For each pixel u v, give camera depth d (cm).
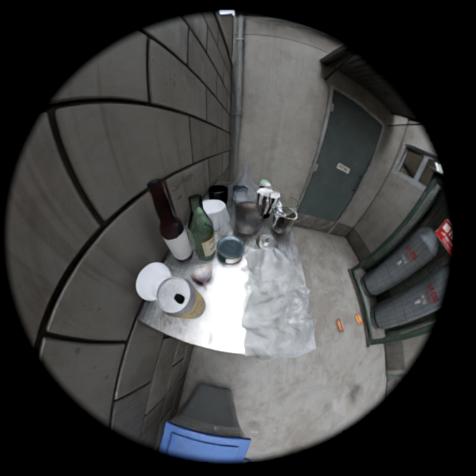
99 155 7.3
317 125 59.8
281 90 44.3
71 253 5.9
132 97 6.1
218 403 20.7
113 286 13.2
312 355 48.3
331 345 49.1
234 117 72.3
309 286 97.0
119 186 12.9
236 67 30.1
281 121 70.0
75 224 6.5
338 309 72.5
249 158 109.0
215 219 37.0
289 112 60.2
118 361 8.2
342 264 112.3
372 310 50.6
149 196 21.2
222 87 35.9
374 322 39.4
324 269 109.9
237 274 28.5
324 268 110.9
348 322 58.8
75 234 6.6
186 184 37.2
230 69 31.9
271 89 46.1
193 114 25.6
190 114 24.4
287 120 67.4
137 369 11.8
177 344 37.6
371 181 69.4
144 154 15.9
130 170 14.1
